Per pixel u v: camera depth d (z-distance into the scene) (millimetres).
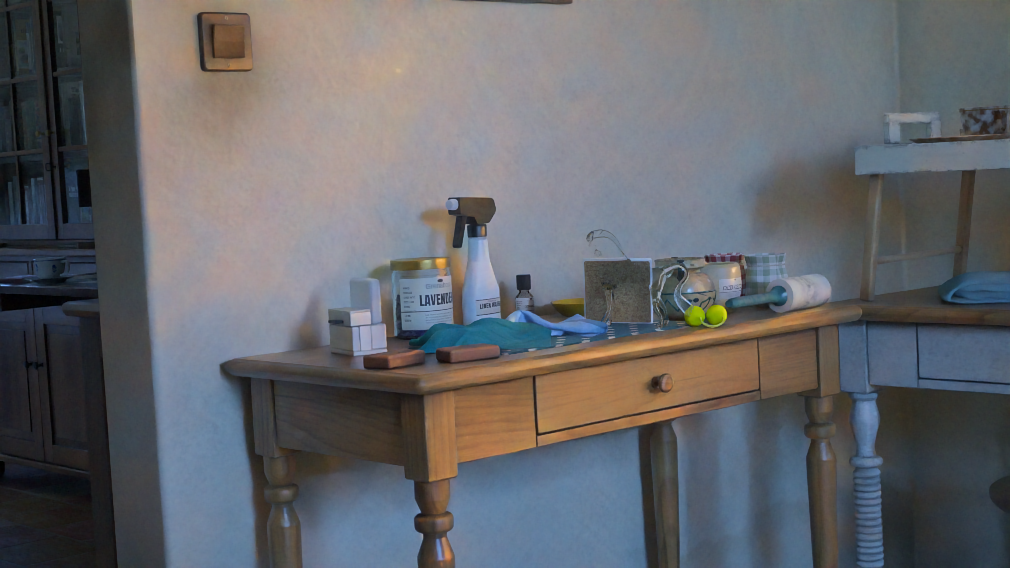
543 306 2737
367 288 2261
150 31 2238
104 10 2266
